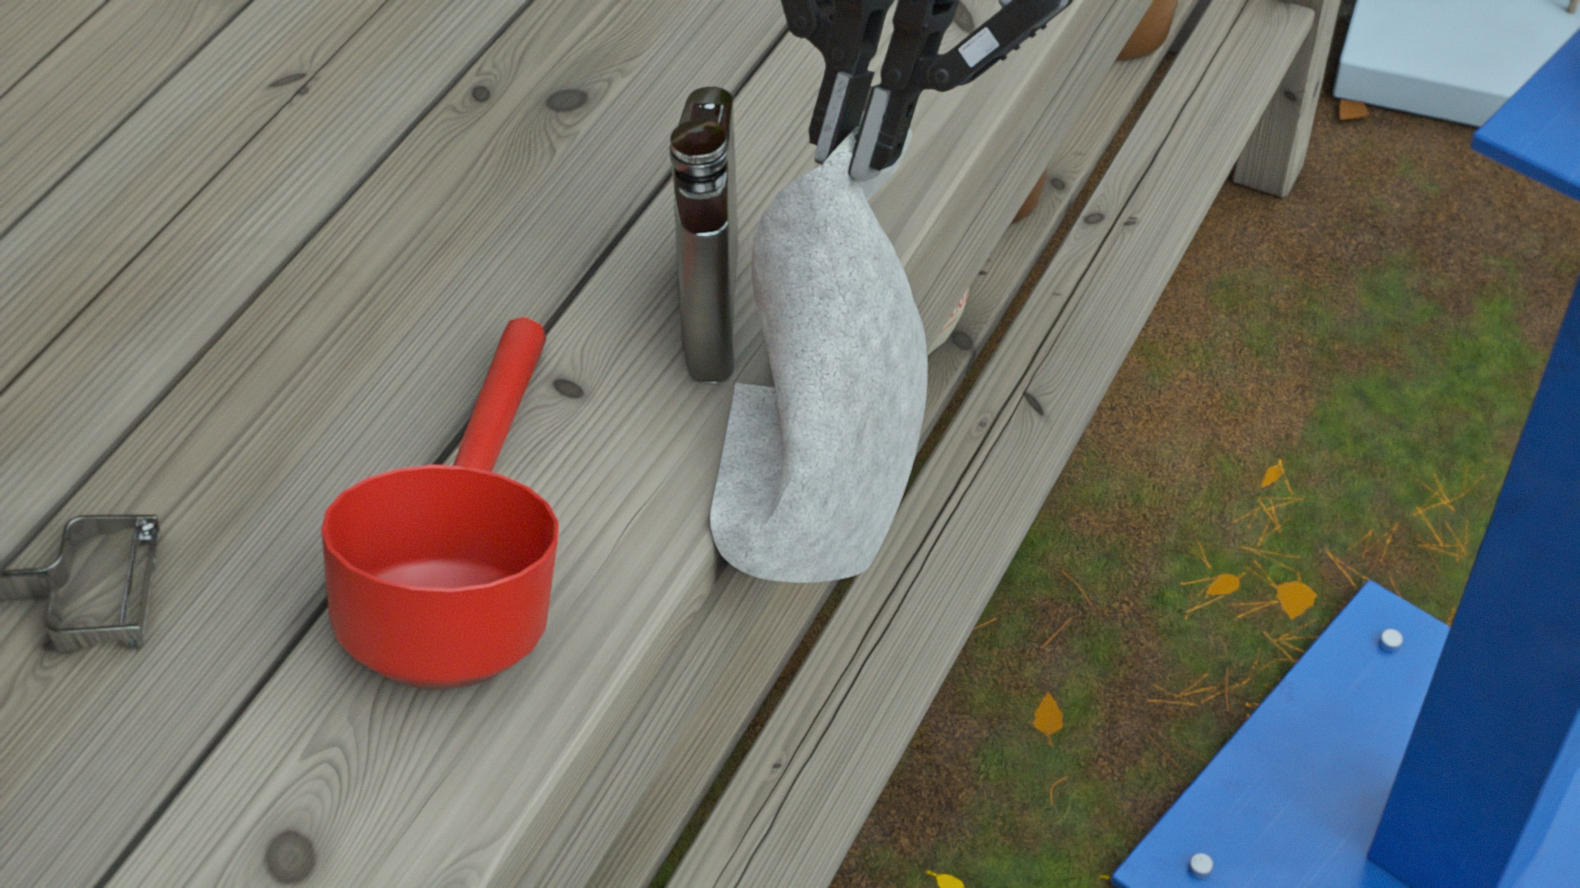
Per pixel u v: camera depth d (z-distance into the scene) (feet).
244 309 3.360
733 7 3.787
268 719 2.846
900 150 2.829
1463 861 5.511
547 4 3.797
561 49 3.718
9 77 3.687
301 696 2.869
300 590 2.981
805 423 2.917
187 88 3.661
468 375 3.235
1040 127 3.898
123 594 2.944
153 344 3.281
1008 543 5.523
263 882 2.692
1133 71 6.704
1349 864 5.776
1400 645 6.204
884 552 5.507
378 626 2.709
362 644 2.743
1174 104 6.600
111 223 3.451
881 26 2.816
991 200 3.770
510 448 3.142
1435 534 6.539
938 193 3.479
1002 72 3.669
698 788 5.075
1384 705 6.099
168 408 3.198
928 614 5.382
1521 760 5.133
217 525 3.055
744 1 3.797
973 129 3.577
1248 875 5.758
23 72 3.695
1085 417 5.804
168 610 2.961
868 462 3.048
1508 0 7.887
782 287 2.905
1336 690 6.132
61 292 3.354
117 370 3.248
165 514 3.069
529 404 3.197
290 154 3.552
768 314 2.951
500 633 2.740
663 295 3.338
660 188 3.533
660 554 3.016
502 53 3.712
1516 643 4.908
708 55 3.704
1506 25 7.796
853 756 5.119
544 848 2.879
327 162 3.539
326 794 2.772
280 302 3.335
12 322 3.313
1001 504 5.605
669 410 3.187
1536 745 5.066
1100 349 5.951
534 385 3.221
